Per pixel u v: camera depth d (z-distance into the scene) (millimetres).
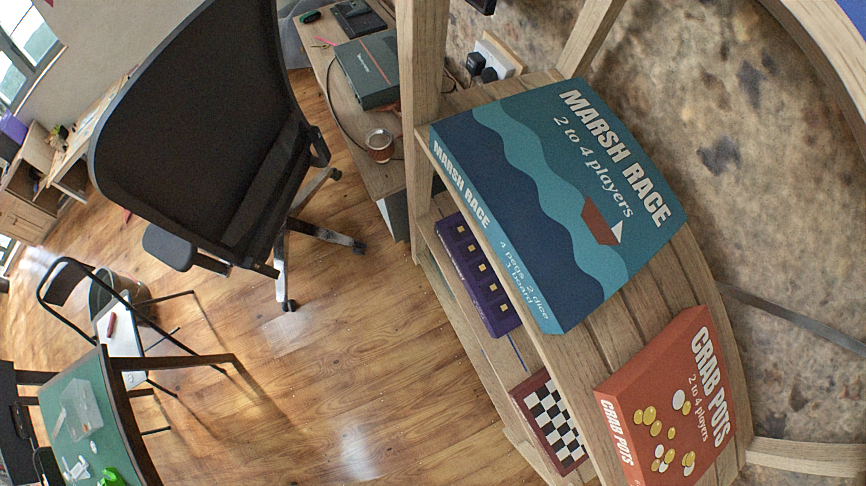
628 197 296
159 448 857
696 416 215
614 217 286
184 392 995
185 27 214
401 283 1231
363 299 1203
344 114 826
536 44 542
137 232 1238
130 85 182
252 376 1064
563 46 479
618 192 297
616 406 231
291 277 1217
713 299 318
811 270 156
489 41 658
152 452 836
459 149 303
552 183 295
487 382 931
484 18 643
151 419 908
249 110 523
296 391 1061
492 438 1031
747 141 227
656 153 405
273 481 904
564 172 301
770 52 129
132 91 187
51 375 609
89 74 894
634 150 320
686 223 357
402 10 224
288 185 767
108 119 169
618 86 412
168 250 564
